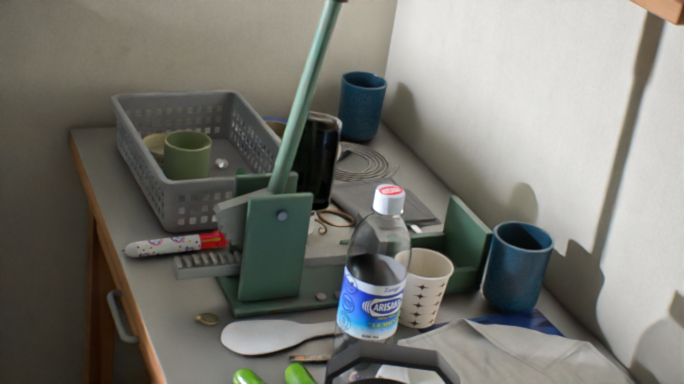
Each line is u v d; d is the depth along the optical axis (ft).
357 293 3.684
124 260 4.278
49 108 5.294
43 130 5.339
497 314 4.317
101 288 5.612
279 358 3.833
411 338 4.058
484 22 4.953
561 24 4.384
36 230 5.602
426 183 5.346
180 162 4.695
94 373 5.871
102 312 5.691
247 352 3.803
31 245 5.634
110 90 5.376
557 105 4.445
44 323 5.909
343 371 2.335
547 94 4.508
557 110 4.447
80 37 5.176
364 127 5.606
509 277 4.205
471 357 4.006
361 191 5.125
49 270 5.754
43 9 5.036
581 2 4.248
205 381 3.651
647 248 3.960
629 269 4.066
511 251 4.152
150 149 5.164
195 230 4.575
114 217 4.579
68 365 6.115
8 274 5.666
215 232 4.441
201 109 5.636
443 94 5.366
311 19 5.631
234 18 5.451
